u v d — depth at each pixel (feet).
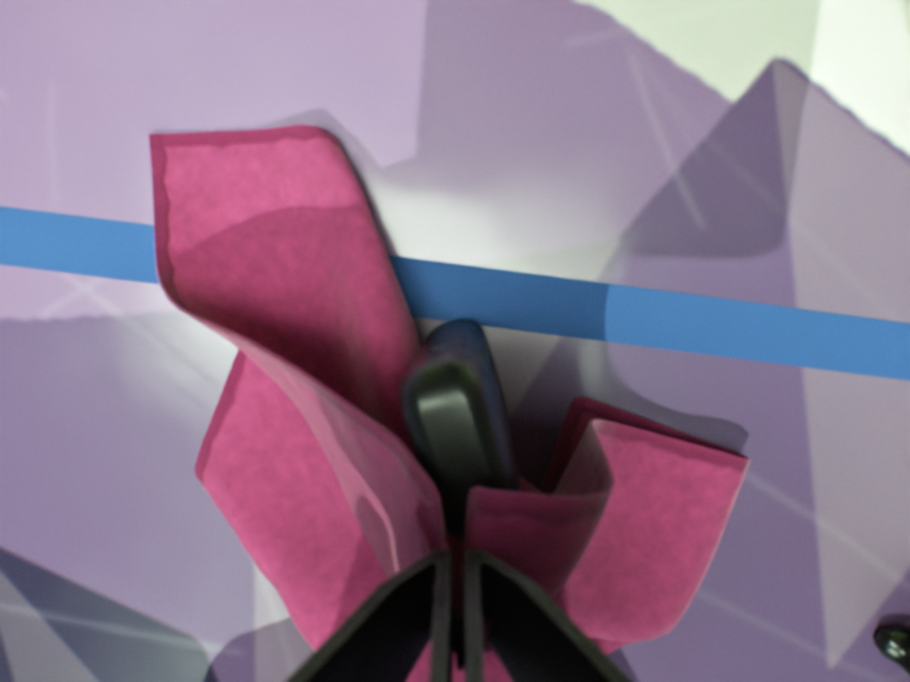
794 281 0.695
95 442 0.721
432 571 0.370
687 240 0.690
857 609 0.743
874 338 0.702
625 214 0.687
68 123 0.677
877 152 0.678
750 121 0.674
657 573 0.680
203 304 0.656
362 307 0.628
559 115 0.674
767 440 0.717
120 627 0.749
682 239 0.690
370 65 0.669
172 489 0.727
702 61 0.667
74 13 0.663
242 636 0.750
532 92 0.672
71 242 0.692
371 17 0.663
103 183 0.685
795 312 0.699
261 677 0.756
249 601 0.744
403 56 0.667
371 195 0.686
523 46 0.666
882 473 0.722
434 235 0.691
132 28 0.665
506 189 0.684
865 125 0.674
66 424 0.718
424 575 0.365
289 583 0.693
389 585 0.340
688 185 0.683
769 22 0.662
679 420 0.715
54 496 0.729
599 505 0.417
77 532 0.735
